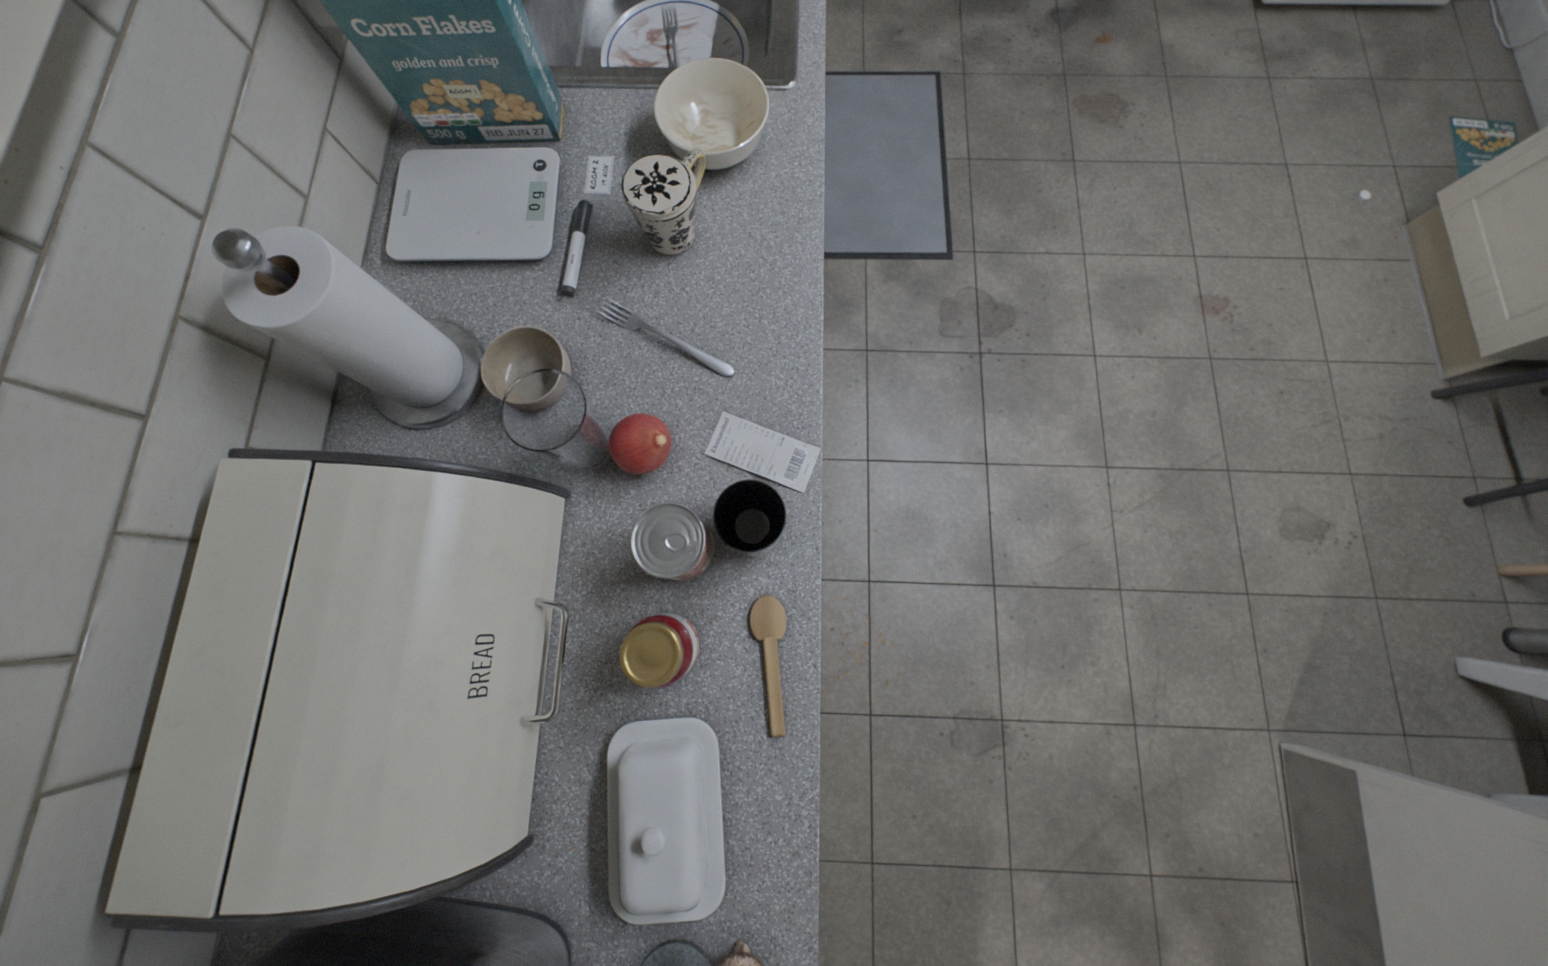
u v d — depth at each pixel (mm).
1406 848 1151
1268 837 1406
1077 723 1474
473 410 732
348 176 752
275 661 492
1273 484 1605
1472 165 1823
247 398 617
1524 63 1896
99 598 487
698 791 586
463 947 527
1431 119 1870
